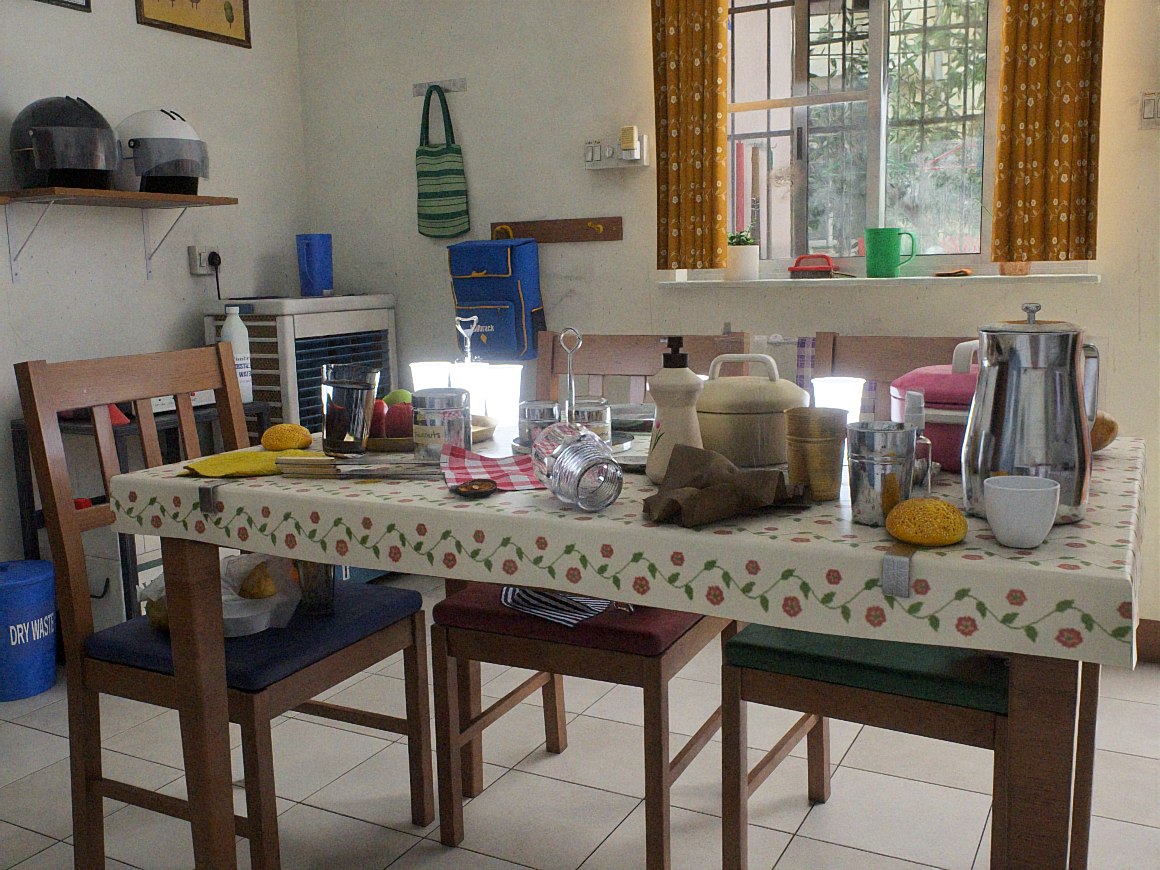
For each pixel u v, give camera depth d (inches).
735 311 121.70
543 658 70.03
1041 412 40.26
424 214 138.47
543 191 131.04
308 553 49.96
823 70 117.10
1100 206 102.91
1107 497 45.34
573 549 43.22
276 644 65.73
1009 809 38.12
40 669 105.03
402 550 47.40
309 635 67.22
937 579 36.56
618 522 43.06
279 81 142.88
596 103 126.05
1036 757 37.36
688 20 114.14
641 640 66.25
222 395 81.11
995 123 110.51
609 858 73.60
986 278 106.38
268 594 67.16
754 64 120.57
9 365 111.27
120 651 66.82
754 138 121.79
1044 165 100.37
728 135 123.16
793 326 118.79
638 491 48.88
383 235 143.36
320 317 128.71
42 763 90.24
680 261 118.80
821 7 116.24
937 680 58.17
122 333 123.21
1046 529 37.33
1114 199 102.27
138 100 123.54
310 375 136.66
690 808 80.10
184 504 53.61
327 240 138.45
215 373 80.30
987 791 81.53
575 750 90.19
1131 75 100.14
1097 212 99.07
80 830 71.17
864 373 74.77
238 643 66.08
